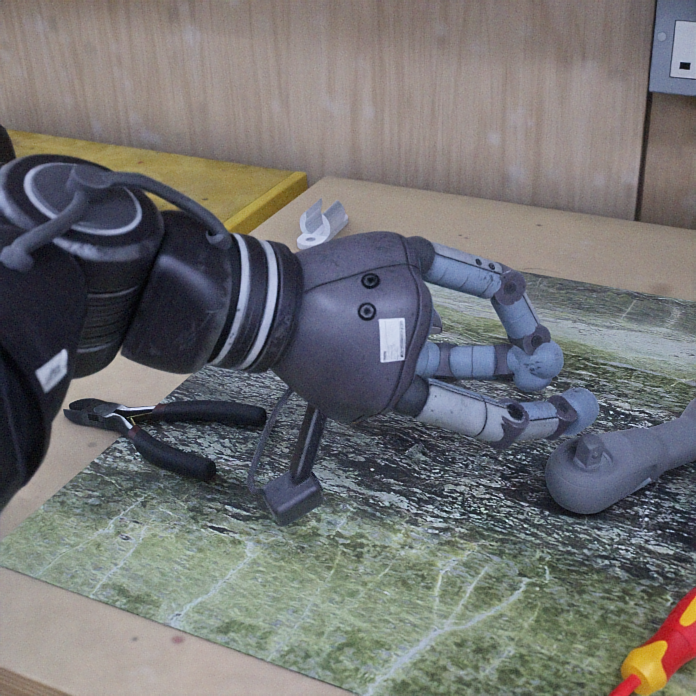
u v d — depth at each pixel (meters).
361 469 0.628
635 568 0.548
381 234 0.496
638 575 0.543
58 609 0.541
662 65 0.816
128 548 0.576
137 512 0.602
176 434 0.666
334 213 0.899
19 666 0.509
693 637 0.482
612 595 0.532
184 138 1.104
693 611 0.489
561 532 0.574
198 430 0.668
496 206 0.948
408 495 0.605
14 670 0.508
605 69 0.879
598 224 0.908
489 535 0.574
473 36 0.916
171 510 0.602
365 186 1.000
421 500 0.601
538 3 0.878
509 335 0.544
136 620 0.532
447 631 0.516
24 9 1.118
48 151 1.116
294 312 0.465
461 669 0.495
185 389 0.710
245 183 1.019
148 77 1.088
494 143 0.954
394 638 0.513
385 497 0.605
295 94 1.021
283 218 0.944
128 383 0.721
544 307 0.786
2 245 0.386
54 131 1.179
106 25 1.081
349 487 0.614
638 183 0.913
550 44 0.890
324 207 0.962
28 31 1.129
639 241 0.877
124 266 0.419
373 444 0.649
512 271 0.523
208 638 0.518
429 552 0.564
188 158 1.083
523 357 0.545
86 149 1.117
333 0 0.958
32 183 0.420
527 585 0.540
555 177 0.943
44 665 0.509
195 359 0.455
